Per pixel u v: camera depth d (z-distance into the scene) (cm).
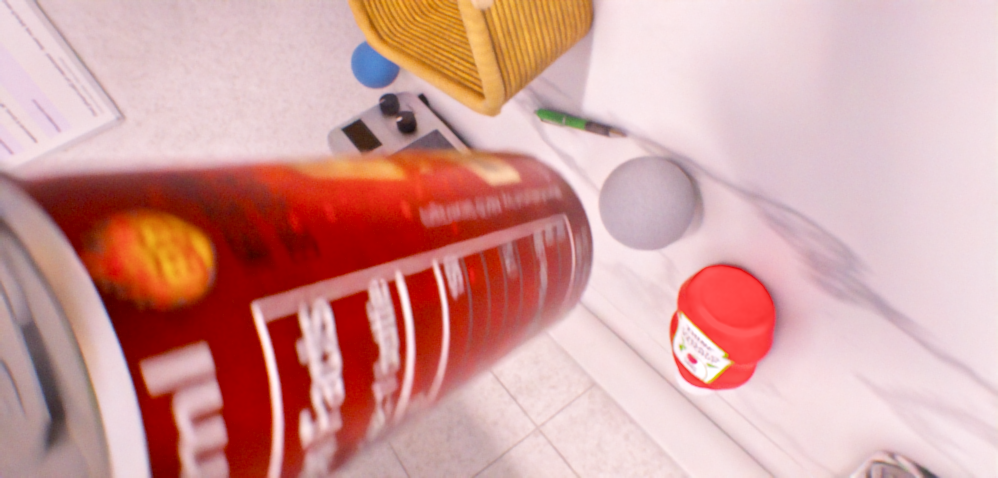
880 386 40.5
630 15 41.5
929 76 26.9
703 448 64.2
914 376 37.4
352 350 8.1
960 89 26.1
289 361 7.2
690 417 66.8
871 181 32.4
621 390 70.9
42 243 5.9
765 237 42.2
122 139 83.5
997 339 31.1
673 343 52.1
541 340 80.5
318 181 9.3
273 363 7.0
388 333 8.7
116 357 5.7
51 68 74.9
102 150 82.9
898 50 27.4
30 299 6.7
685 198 43.2
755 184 40.1
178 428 6.1
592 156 56.8
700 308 44.1
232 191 7.9
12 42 71.7
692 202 43.9
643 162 44.1
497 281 11.5
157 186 7.3
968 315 31.8
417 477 70.9
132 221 6.6
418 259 9.7
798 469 55.9
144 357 6.0
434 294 9.8
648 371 71.8
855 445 46.4
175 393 6.1
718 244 47.4
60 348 6.5
